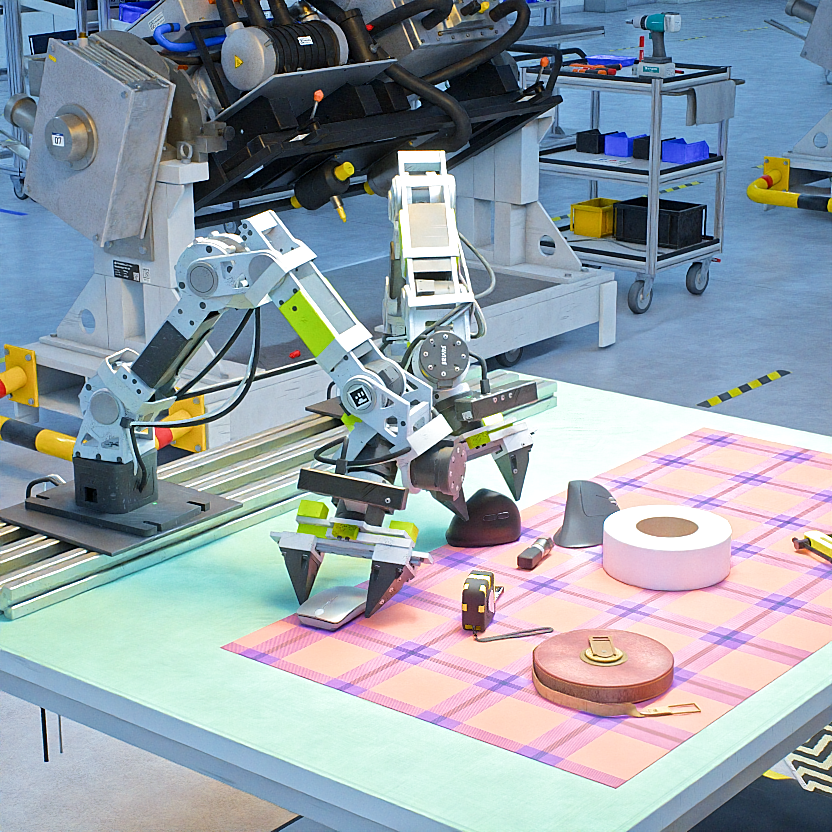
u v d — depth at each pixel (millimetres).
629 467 2696
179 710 1949
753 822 2895
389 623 2161
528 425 2896
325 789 1813
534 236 6460
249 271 2192
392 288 2704
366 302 6016
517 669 2039
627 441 2816
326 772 1817
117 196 5026
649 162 6785
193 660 2068
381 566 2157
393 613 2189
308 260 2222
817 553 2337
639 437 2835
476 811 1742
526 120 6106
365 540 2173
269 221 2226
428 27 5605
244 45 5193
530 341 6130
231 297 2222
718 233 7214
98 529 2333
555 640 2057
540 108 6003
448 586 2268
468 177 6476
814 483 2625
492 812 1740
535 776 1807
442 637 2122
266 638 2122
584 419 2925
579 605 2209
